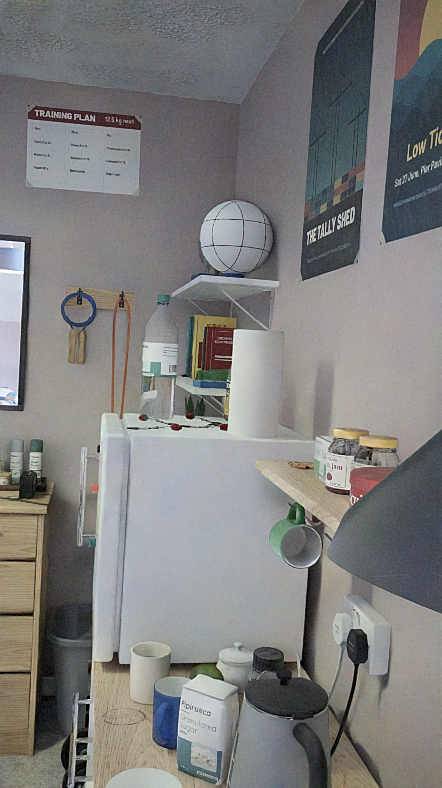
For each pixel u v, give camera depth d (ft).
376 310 4.410
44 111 8.849
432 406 3.622
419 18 3.991
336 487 3.877
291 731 3.154
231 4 6.621
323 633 5.073
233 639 5.116
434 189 3.706
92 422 9.251
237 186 9.176
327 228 5.424
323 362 5.378
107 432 4.928
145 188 9.137
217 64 8.044
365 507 1.133
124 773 3.750
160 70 8.319
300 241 6.161
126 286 9.192
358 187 4.810
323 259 5.482
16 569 7.811
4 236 8.826
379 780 4.023
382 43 4.533
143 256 9.199
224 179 9.301
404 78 4.152
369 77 4.710
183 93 9.029
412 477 1.110
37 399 9.110
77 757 5.212
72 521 9.306
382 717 4.025
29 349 9.045
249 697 3.275
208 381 6.865
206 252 6.896
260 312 7.529
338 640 4.270
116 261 9.146
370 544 1.061
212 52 7.723
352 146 4.967
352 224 4.889
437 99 3.724
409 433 3.867
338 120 5.295
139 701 4.577
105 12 6.935
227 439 4.996
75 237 9.036
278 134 7.140
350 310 4.862
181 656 5.059
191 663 5.219
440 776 3.357
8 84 8.759
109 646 4.965
